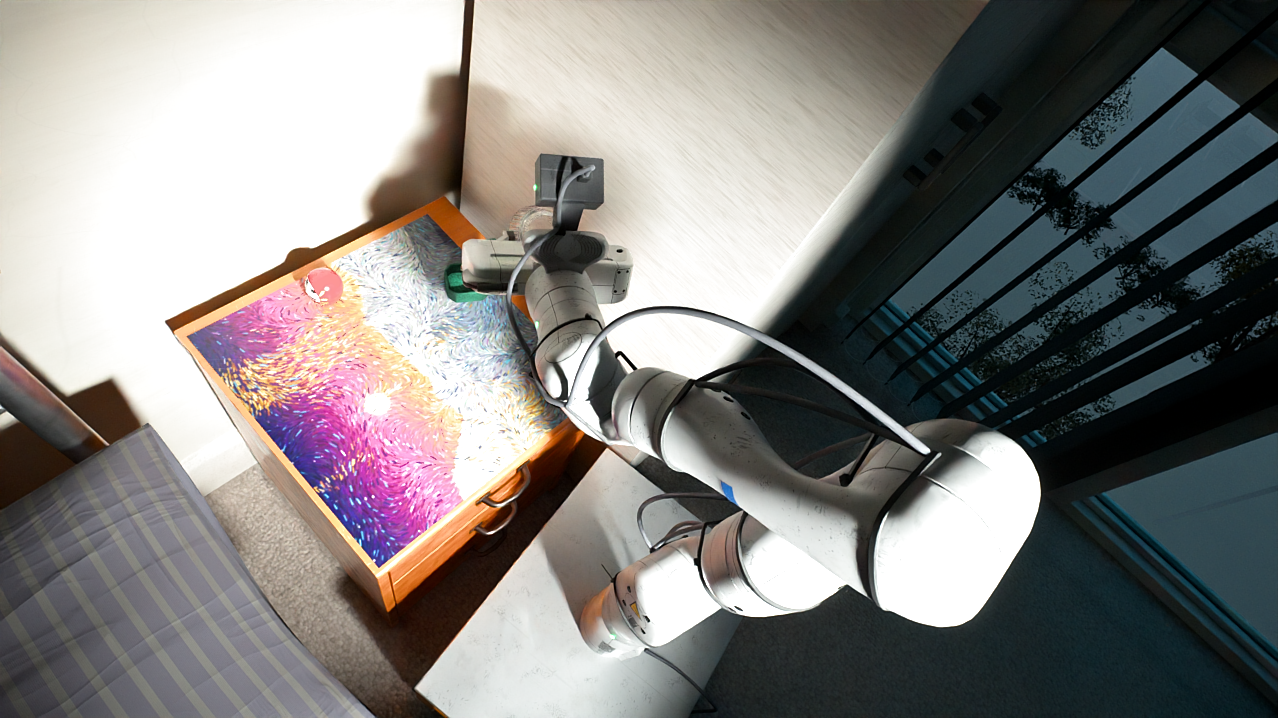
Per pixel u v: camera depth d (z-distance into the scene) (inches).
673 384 20.04
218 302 36.46
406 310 37.25
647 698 37.84
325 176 35.27
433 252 39.53
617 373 22.98
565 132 32.68
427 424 34.48
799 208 25.54
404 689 47.22
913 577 13.60
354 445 32.98
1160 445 55.07
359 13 29.40
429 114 37.59
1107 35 46.32
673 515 43.49
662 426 19.30
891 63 20.23
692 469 18.92
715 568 22.33
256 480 51.12
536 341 38.53
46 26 21.34
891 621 59.59
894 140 23.97
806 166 24.29
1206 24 42.78
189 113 27.08
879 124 21.54
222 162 29.96
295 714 25.42
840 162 23.26
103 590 24.87
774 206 26.32
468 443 34.58
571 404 22.20
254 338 34.19
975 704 58.01
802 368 17.52
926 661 58.68
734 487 17.41
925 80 19.83
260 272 37.12
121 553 25.87
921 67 19.70
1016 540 14.04
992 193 59.10
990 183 57.33
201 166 29.32
